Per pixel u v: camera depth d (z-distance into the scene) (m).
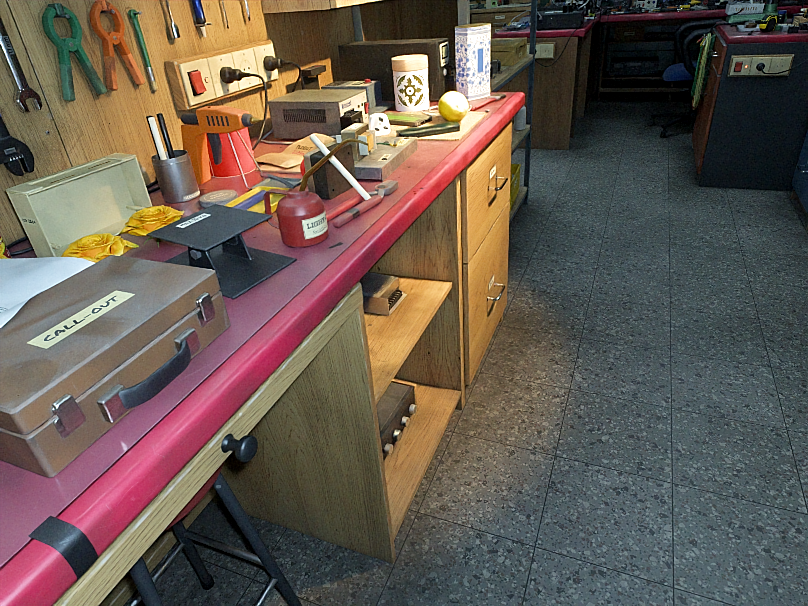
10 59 0.857
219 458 0.604
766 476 1.415
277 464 1.251
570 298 2.233
